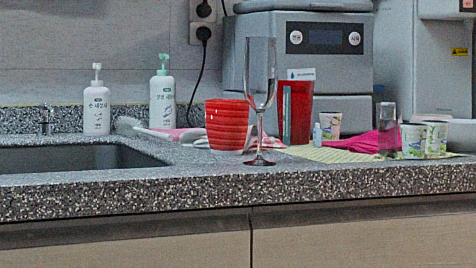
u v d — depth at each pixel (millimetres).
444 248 1300
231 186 1138
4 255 1039
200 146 1441
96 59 1763
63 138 1609
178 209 1109
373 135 1486
